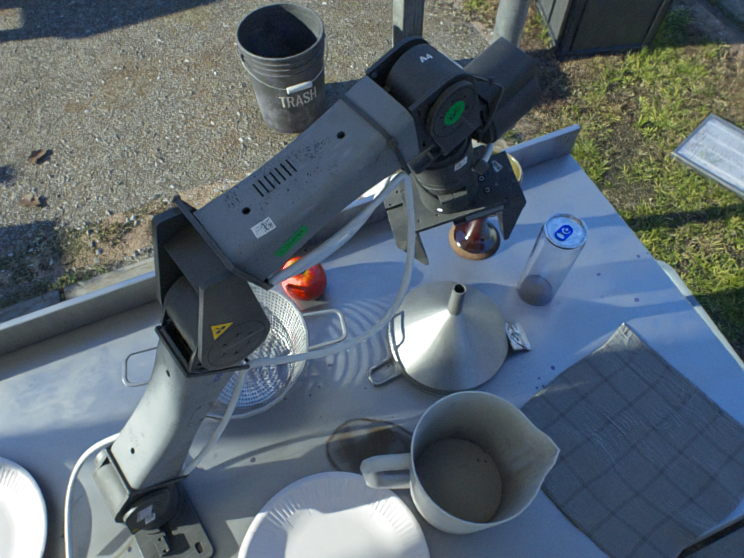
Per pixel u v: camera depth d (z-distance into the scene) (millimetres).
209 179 2070
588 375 763
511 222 623
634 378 760
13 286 1868
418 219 580
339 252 873
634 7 2146
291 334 779
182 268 406
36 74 2376
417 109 398
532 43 2390
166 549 654
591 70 2270
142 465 539
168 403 503
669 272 1550
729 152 2065
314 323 814
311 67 1925
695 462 701
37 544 665
